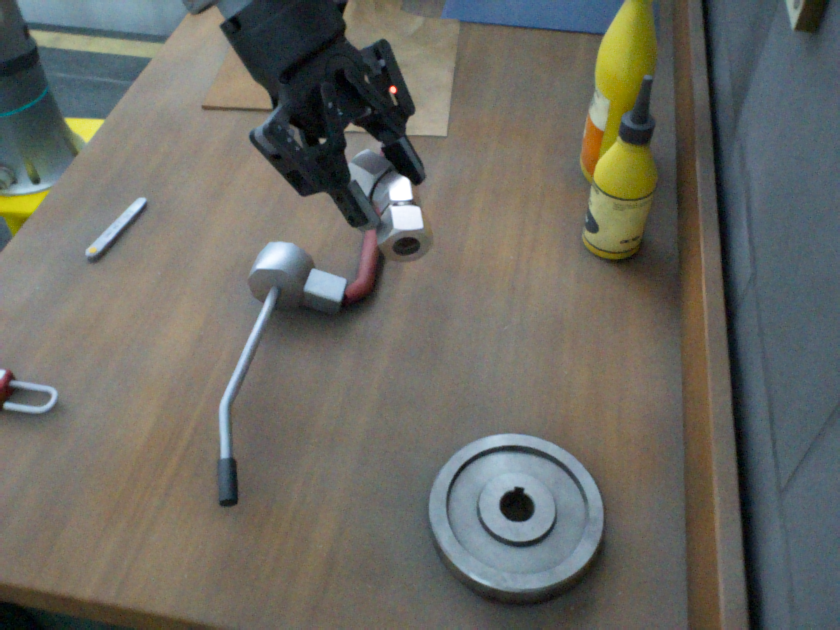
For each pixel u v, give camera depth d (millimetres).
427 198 874
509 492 609
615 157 739
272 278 735
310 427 677
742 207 694
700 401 622
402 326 752
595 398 696
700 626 530
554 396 698
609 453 659
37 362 725
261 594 582
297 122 561
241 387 706
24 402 696
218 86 1014
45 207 867
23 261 812
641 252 817
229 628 566
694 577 564
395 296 777
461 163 915
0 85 1046
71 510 627
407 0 1170
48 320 759
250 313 764
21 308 769
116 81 2630
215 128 962
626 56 773
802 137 555
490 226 844
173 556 601
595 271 799
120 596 581
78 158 924
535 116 975
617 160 738
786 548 473
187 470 650
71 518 622
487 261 809
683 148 873
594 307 767
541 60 1060
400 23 1114
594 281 790
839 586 394
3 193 1145
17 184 1141
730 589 500
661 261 808
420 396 698
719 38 909
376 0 1101
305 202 871
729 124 793
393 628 565
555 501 608
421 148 934
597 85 821
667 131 954
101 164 916
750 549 540
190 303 773
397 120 601
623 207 757
